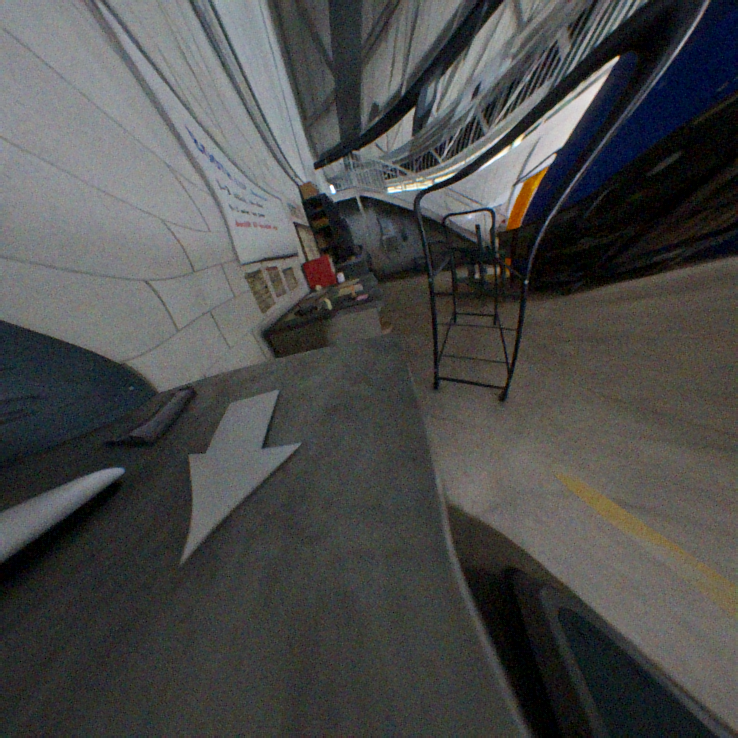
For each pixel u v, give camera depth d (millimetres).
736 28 1662
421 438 97
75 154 362
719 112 1330
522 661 359
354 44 2525
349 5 2345
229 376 255
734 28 1667
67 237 314
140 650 55
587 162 386
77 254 314
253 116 1066
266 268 1124
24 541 91
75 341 286
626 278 1747
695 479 537
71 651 62
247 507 83
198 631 52
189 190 529
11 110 334
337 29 2400
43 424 251
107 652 58
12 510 100
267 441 127
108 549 84
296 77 3384
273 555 59
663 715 269
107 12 509
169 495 97
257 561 58
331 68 3033
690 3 332
